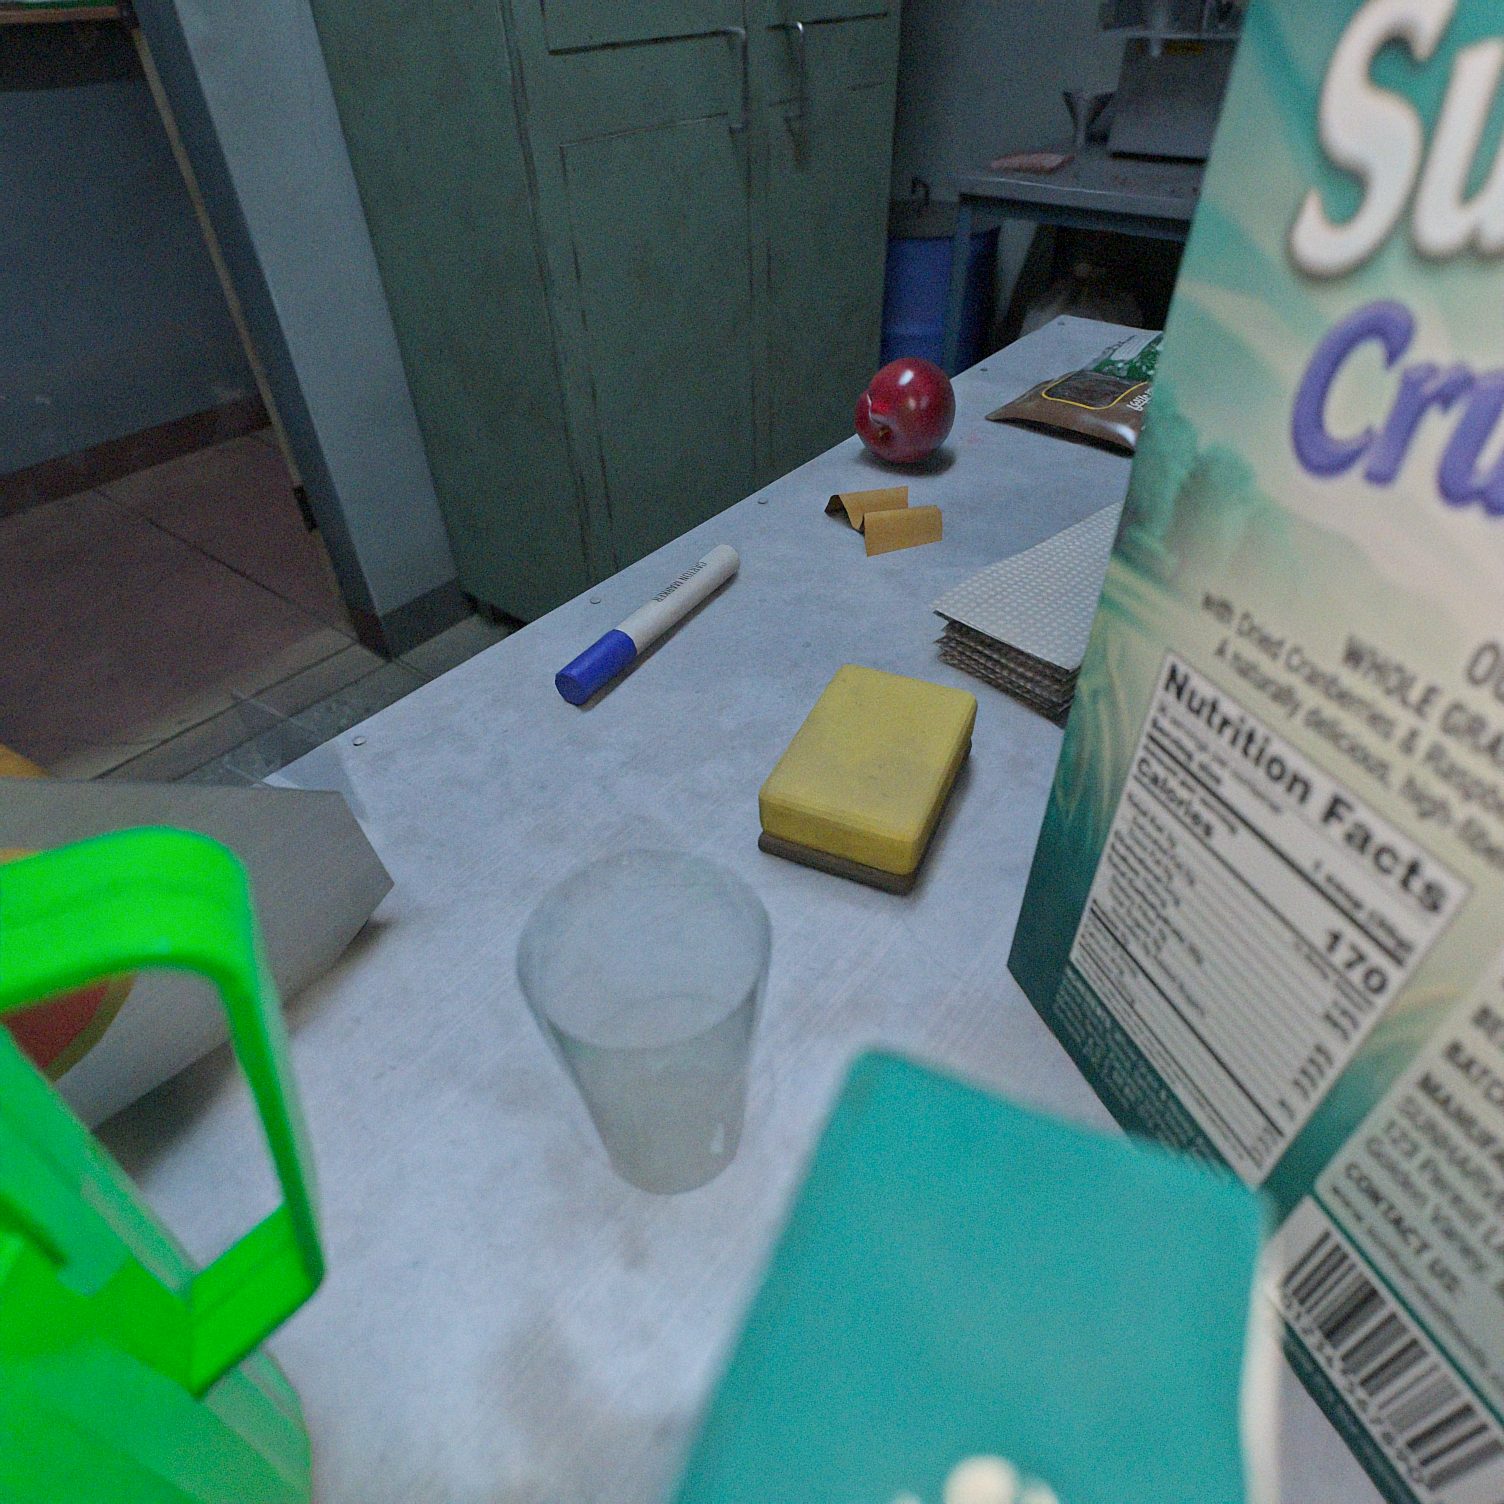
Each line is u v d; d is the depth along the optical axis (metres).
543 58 1.185
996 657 0.416
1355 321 0.144
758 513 0.563
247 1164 0.266
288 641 1.953
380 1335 0.232
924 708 0.366
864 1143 0.085
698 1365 0.226
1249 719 0.184
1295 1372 0.223
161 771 1.649
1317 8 0.138
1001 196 1.845
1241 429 0.169
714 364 1.656
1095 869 0.247
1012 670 0.417
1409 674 0.150
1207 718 0.195
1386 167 0.134
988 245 2.231
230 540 2.296
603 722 0.414
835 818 0.325
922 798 0.328
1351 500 0.152
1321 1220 0.200
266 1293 0.155
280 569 2.183
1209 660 0.190
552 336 1.388
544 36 1.175
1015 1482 0.066
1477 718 0.142
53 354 2.357
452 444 1.693
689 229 1.486
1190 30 1.720
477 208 1.339
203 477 2.576
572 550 1.635
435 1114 0.276
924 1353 0.072
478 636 1.953
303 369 1.529
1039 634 0.409
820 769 0.340
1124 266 2.109
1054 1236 0.079
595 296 1.392
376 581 1.793
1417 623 0.147
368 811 0.374
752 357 1.738
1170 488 0.189
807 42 1.532
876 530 0.522
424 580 1.880
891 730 0.356
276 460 2.653
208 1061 0.291
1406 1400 0.190
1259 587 0.174
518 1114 0.276
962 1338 0.073
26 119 2.147
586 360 1.430
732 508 0.569
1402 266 0.136
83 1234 0.133
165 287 2.489
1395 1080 0.173
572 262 1.340
